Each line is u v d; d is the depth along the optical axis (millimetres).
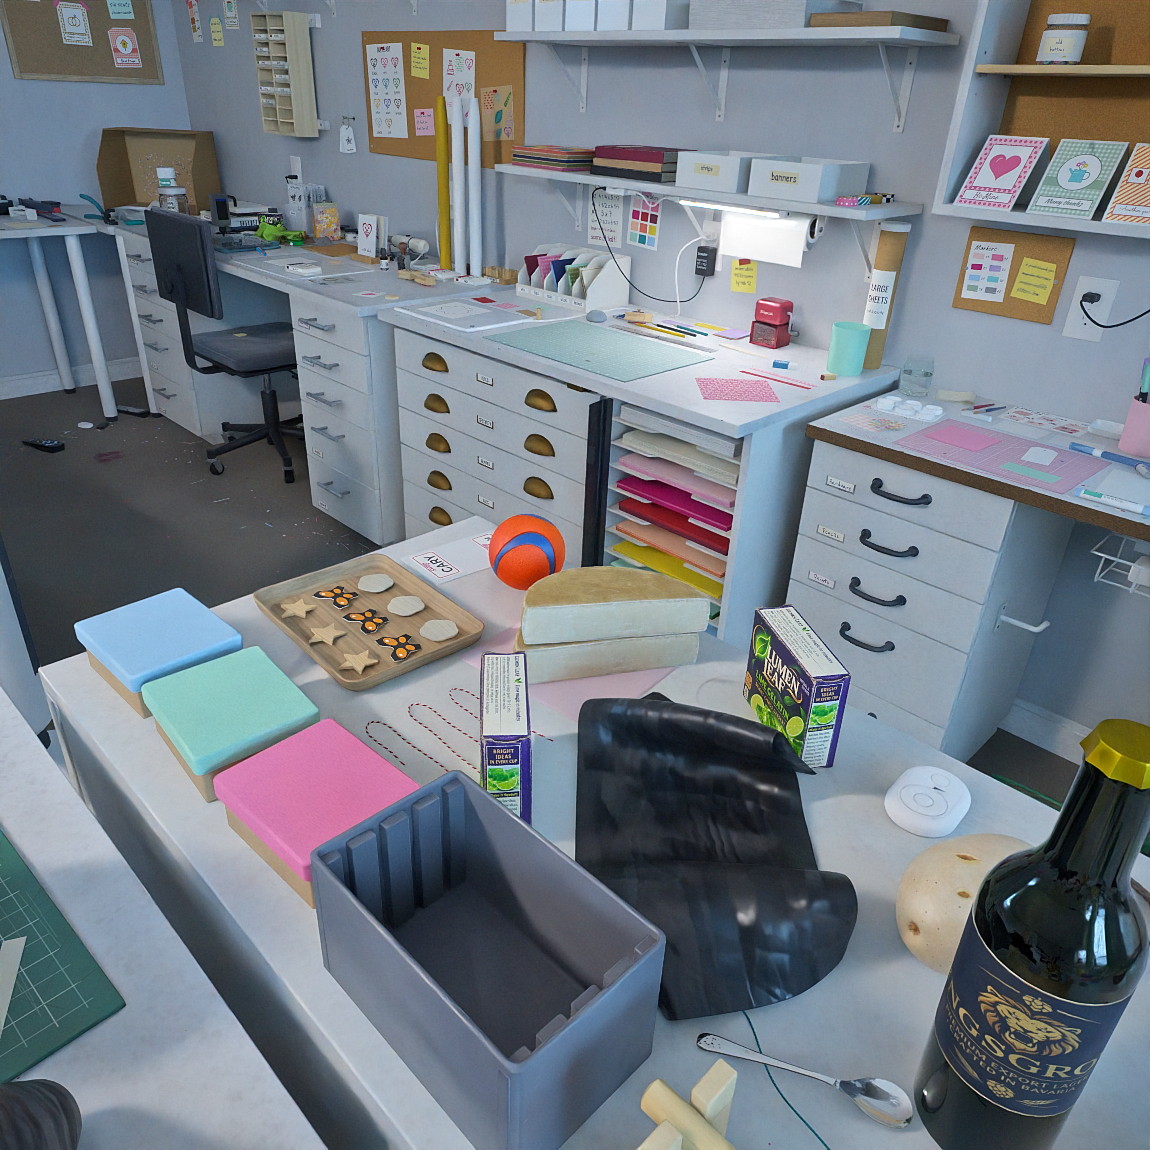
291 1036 448
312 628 676
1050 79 1634
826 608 1824
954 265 1857
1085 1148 367
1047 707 2011
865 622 1768
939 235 1859
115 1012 402
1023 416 1786
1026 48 1645
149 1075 378
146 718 584
